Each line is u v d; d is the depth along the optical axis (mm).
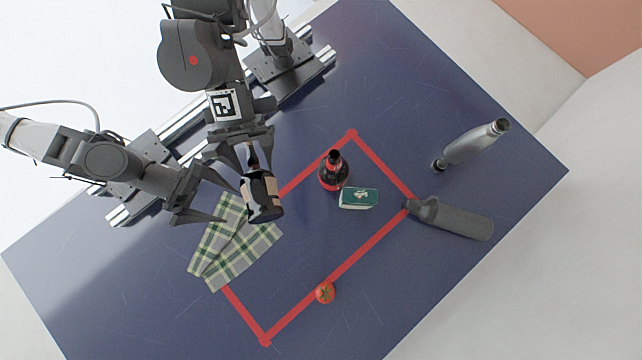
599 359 446
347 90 899
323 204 827
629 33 1482
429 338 846
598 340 470
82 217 813
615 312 485
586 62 1733
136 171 422
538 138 1586
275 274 787
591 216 728
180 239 804
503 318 677
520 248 858
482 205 830
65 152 422
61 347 746
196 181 527
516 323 634
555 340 529
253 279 784
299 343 753
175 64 275
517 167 854
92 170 376
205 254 789
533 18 1787
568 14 1629
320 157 855
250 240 804
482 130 656
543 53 1823
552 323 563
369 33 940
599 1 1483
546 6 1685
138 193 782
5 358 1448
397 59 922
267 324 762
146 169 453
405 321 766
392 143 866
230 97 353
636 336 432
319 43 931
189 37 265
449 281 788
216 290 776
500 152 863
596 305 522
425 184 841
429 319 932
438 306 955
